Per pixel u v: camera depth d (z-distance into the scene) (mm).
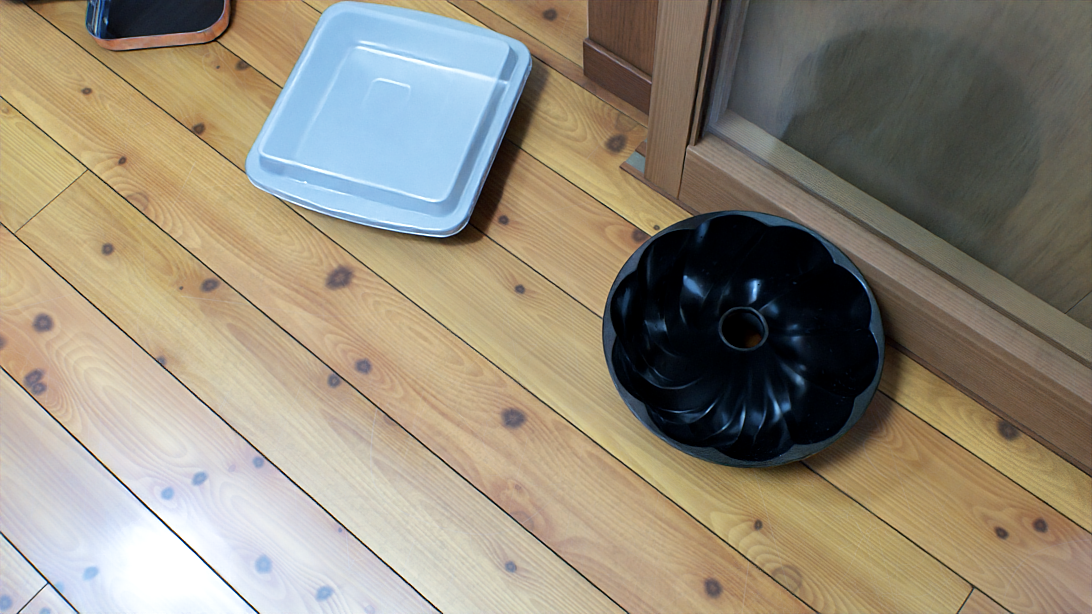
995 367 848
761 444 882
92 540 896
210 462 921
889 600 840
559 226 1006
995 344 821
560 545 873
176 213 1035
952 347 870
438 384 942
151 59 1121
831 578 850
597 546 871
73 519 905
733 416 899
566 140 1049
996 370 850
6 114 1099
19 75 1121
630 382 888
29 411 951
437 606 857
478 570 868
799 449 793
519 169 1036
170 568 882
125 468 922
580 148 1043
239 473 915
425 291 983
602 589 856
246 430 932
